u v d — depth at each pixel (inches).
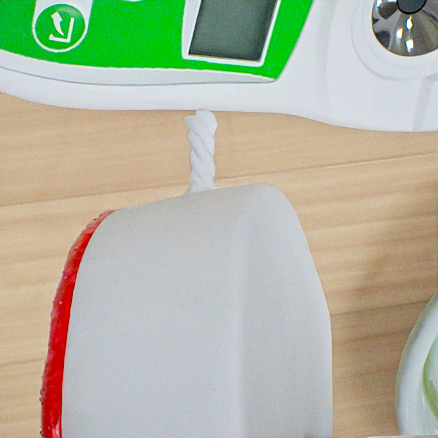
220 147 10.23
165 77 8.74
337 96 9.09
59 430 3.07
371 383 12.26
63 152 9.86
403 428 11.38
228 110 9.14
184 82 8.81
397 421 11.46
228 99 8.98
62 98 8.63
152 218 3.43
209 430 2.95
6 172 9.82
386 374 12.24
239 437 2.94
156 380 3.03
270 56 8.87
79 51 8.46
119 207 10.30
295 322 3.83
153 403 3.02
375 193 10.93
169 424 2.99
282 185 10.61
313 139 10.43
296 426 3.62
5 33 8.24
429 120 9.44
